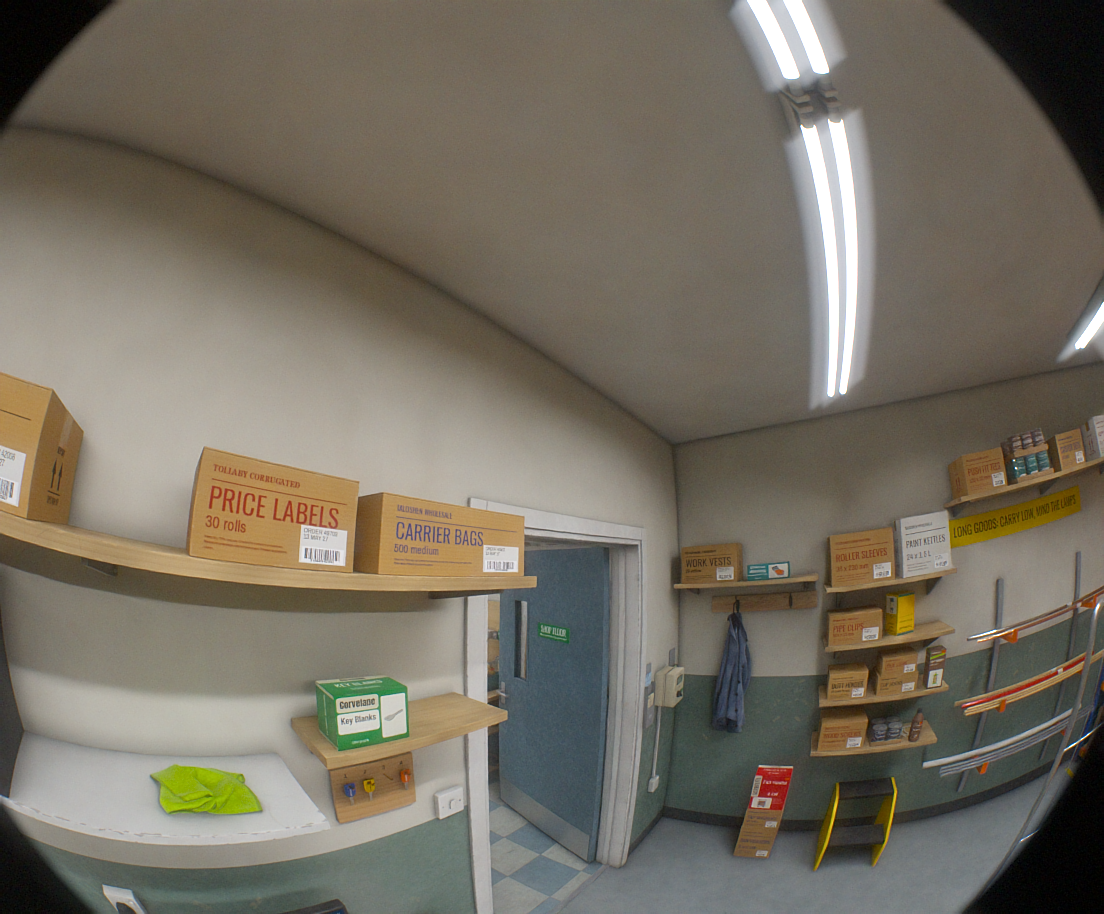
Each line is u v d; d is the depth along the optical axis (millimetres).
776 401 1763
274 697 554
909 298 809
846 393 1576
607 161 638
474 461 1096
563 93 481
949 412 1318
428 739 604
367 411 849
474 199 753
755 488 2114
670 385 1683
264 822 293
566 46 377
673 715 2047
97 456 373
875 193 509
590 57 397
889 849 606
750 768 1631
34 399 176
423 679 832
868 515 1618
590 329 1291
